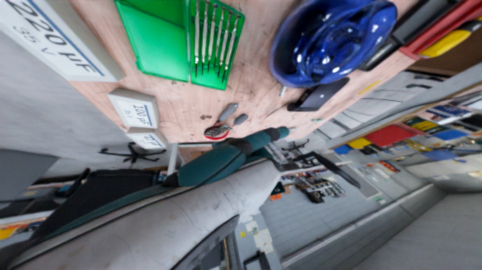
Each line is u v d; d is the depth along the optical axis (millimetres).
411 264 1752
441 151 3619
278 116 334
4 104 697
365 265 1917
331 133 2390
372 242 2301
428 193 3943
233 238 1794
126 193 931
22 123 829
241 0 121
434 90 499
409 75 1214
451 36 188
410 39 188
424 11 162
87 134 1051
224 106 255
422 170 4476
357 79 262
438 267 1617
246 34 148
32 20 91
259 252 1543
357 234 2358
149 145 287
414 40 191
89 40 115
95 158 1440
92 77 134
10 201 921
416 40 190
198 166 51
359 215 2707
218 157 56
